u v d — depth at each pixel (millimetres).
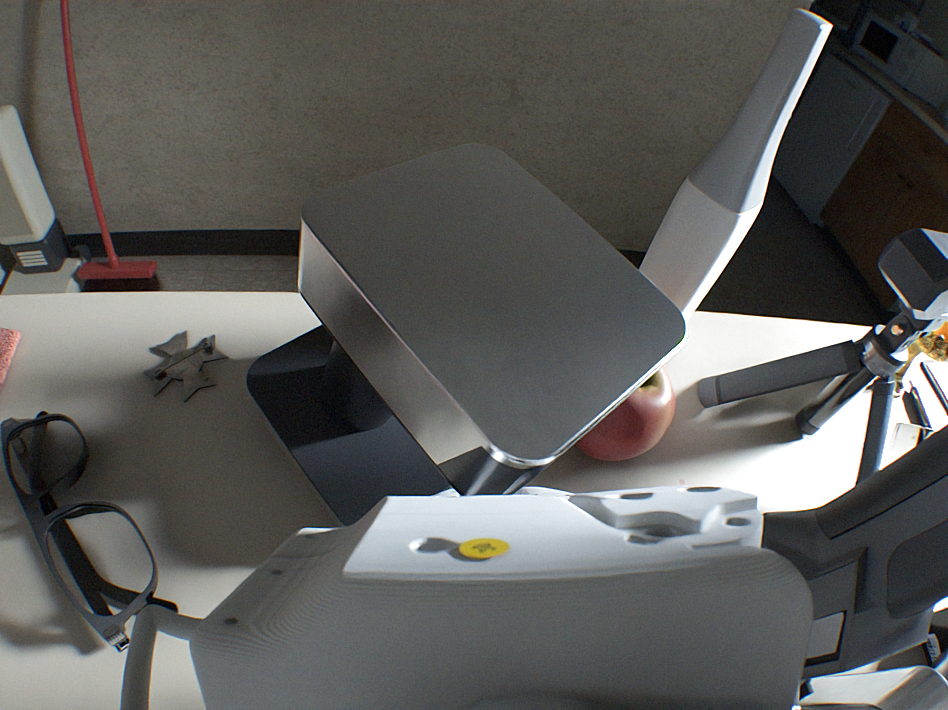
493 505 61
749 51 1164
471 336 101
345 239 107
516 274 114
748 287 1948
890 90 1718
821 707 159
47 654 159
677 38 1140
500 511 59
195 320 289
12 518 191
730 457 298
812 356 278
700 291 265
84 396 242
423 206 119
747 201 216
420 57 1145
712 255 239
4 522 188
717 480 286
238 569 210
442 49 1134
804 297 2001
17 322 259
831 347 274
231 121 1199
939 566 87
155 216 1391
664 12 1081
